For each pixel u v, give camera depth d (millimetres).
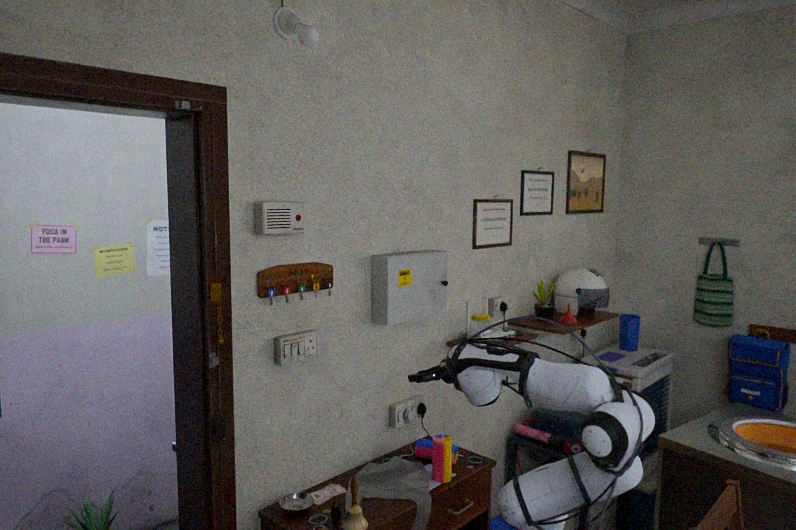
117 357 3034
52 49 1357
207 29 1626
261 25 1747
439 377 1723
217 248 1700
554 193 3091
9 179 2623
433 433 2516
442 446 2058
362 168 2089
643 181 3556
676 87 3388
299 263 1917
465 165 2519
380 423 2270
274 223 1786
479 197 2612
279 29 1774
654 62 3461
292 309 1918
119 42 1462
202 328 1730
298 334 1909
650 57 3474
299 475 1999
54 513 2878
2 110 2582
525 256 2935
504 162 2730
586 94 3253
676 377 3511
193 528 1847
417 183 2306
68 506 2922
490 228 2680
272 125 1804
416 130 2276
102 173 2905
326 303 2021
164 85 1548
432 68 2313
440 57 2342
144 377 3146
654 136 3493
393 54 2152
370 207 2133
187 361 1789
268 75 1778
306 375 1984
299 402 1972
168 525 3291
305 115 1890
